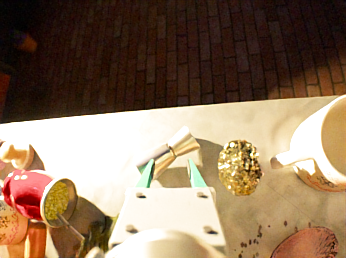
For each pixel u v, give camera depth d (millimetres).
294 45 1076
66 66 1731
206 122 327
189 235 107
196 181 206
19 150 438
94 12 1758
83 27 1763
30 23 2130
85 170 393
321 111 198
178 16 1416
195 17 1363
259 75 1124
